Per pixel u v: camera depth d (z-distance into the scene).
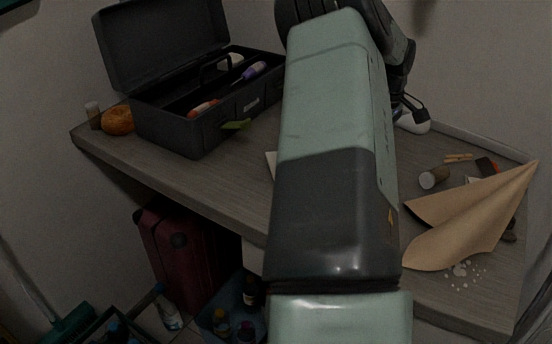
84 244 1.032
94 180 0.997
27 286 0.797
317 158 0.240
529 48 0.618
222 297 1.307
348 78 0.256
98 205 1.040
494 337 0.428
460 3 0.673
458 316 0.455
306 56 0.290
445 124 0.838
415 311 0.498
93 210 1.027
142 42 0.844
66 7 0.717
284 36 0.328
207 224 1.129
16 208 0.777
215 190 0.686
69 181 0.916
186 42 0.962
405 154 0.781
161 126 0.751
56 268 0.950
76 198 0.956
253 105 0.858
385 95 0.288
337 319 0.183
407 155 0.778
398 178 0.715
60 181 0.888
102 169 1.011
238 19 1.038
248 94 0.822
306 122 0.260
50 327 0.968
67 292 1.013
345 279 0.195
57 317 0.991
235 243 1.344
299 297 0.190
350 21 0.281
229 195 0.676
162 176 0.718
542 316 0.786
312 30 0.301
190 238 1.074
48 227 0.890
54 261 0.938
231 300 1.382
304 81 0.279
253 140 0.820
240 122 0.745
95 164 0.981
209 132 0.748
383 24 0.309
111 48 0.775
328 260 0.196
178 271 1.136
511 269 0.511
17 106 0.702
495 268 0.518
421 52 0.795
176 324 1.269
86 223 1.017
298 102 0.272
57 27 0.720
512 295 0.467
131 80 0.836
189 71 0.908
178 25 0.927
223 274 1.356
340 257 0.195
